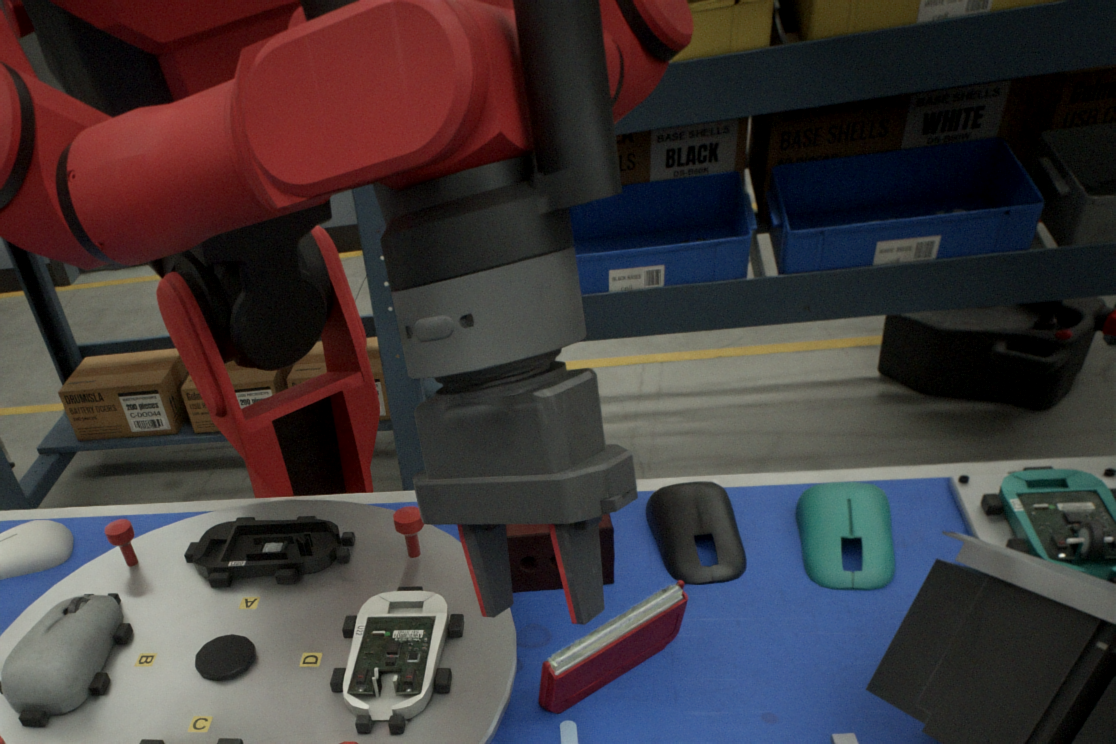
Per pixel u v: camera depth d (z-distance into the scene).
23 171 0.519
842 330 2.623
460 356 0.447
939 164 1.790
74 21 0.701
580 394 0.463
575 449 0.465
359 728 0.604
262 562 0.740
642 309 1.808
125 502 2.678
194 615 0.729
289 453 1.064
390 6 0.384
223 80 0.741
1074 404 2.196
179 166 0.485
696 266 1.738
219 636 0.695
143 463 2.821
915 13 1.432
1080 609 0.437
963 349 2.213
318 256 0.953
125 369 2.602
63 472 2.873
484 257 0.426
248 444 0.985
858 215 1.850
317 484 1.111
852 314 1.745
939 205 1.815
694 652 0.648
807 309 1.753
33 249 0.554
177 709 0.656
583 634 0.681
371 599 0.684
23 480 2.616
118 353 2.767
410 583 0.708
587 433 0.470
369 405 1.026
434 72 0.387
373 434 1.045
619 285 1.788
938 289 1.686
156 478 2.742
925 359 2.276
